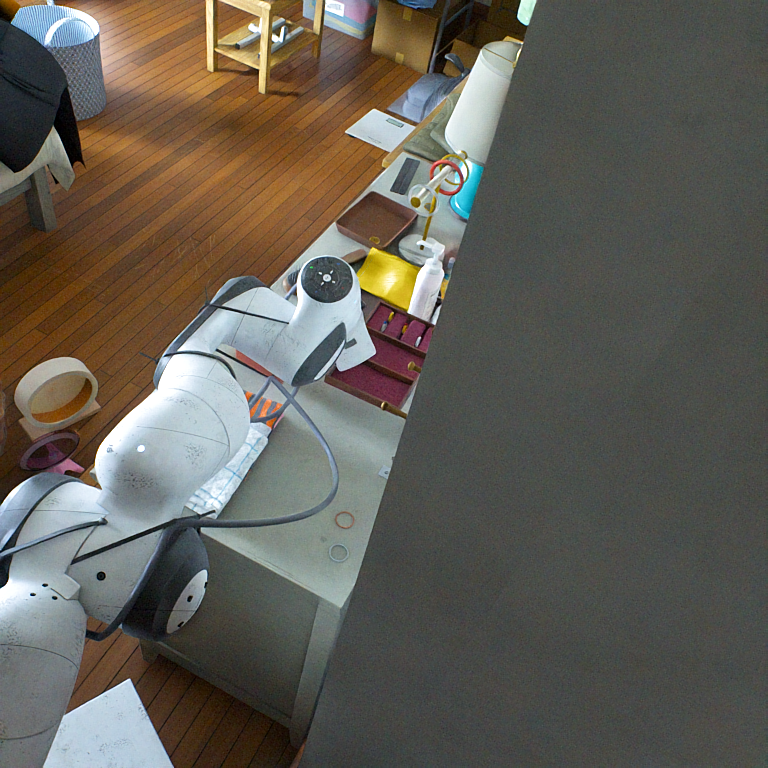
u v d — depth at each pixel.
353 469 1.307
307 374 0.985
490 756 0.978
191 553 0.710
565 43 0.358
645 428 0.495
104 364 2.440
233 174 3.250
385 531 0.723
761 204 0.368
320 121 3.667
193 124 3.446
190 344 0.865
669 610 0.612
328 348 0.986
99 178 3.063
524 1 3.164
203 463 0.747
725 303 0.411
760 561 0.530
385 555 0.753
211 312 0.937
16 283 2.601
